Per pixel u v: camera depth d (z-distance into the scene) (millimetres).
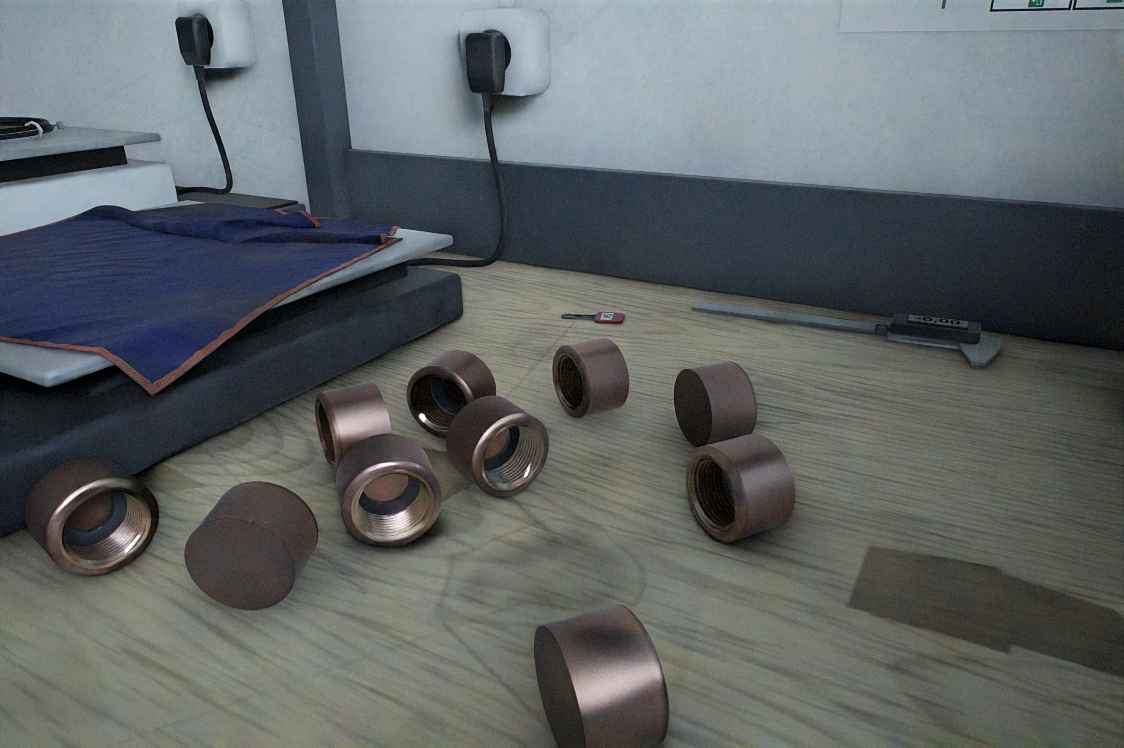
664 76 708
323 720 275
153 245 584
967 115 604
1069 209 564
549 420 486
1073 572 346
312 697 284
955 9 583
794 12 638
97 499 361
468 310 680
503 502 401
